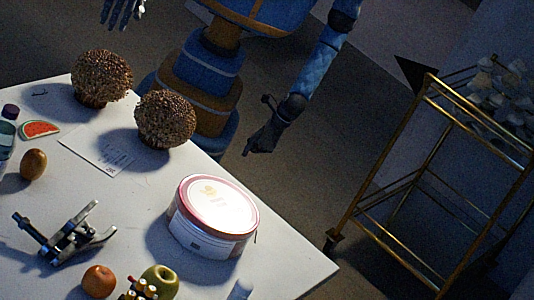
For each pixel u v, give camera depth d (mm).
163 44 4390
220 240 1961
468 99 3268
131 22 4442
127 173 2116
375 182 4128
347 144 4321
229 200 2053
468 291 3712
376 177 4122
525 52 3670
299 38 5116
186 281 1893
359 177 4111
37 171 1924
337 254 3549
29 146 2049
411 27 6012
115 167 2114
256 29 2764
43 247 1757
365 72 5103
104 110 2294
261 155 3921
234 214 2017
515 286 3799
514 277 3797
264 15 2752
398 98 4997
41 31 4020
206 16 4762
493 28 3735
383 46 5531
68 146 2105
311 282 2063
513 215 3771
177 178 2182
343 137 4362
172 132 2176
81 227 1833
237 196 2079
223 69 2893
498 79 3290
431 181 3968
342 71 4987
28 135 2067
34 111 2167
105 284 1729
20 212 1859
